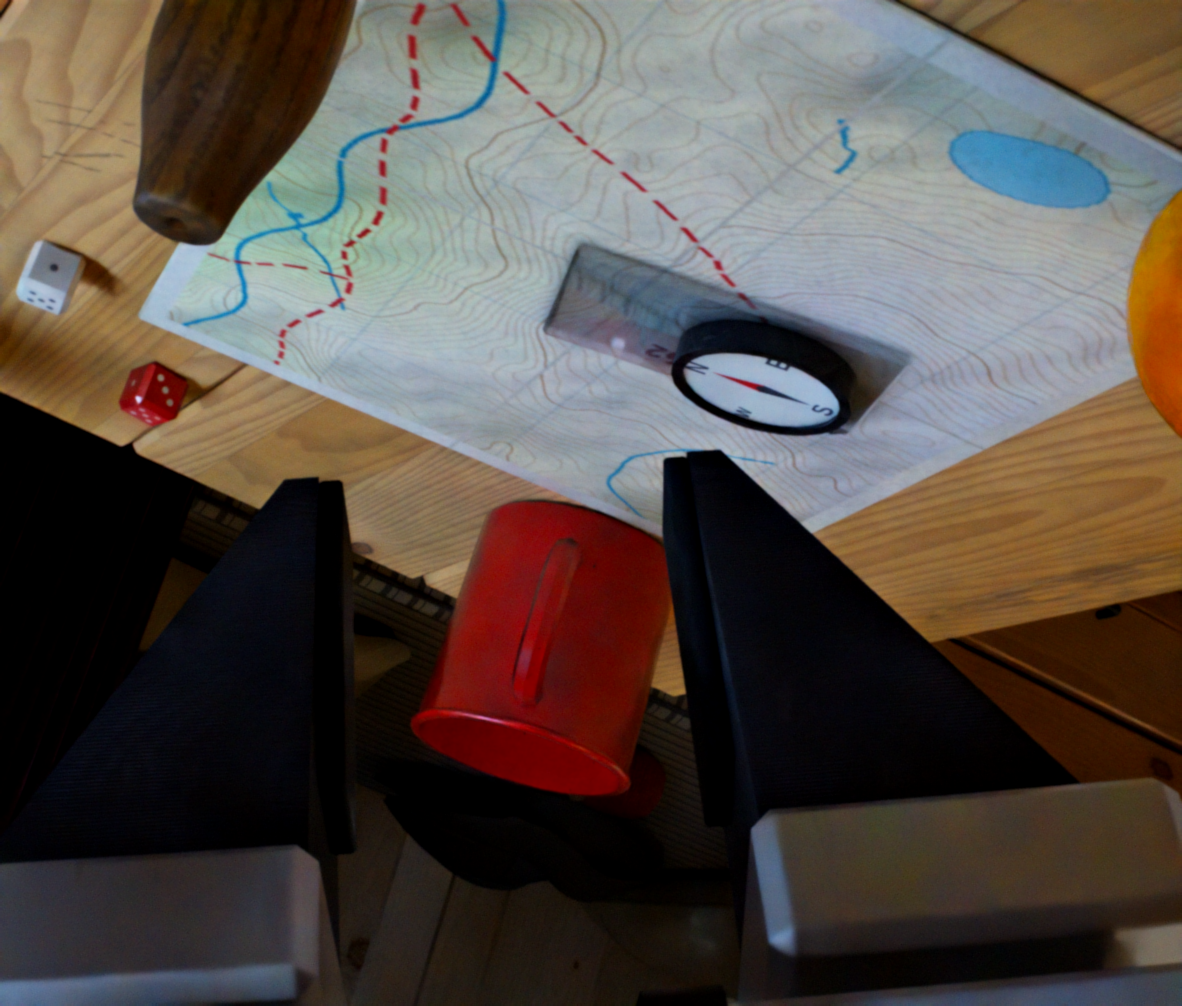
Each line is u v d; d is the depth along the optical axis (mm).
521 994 2846
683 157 535
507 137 549
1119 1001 128
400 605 1942
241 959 135
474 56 517
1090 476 647
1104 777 2252
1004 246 532
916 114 489
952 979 140
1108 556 699
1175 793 145
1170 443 612
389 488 825
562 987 2879
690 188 548
